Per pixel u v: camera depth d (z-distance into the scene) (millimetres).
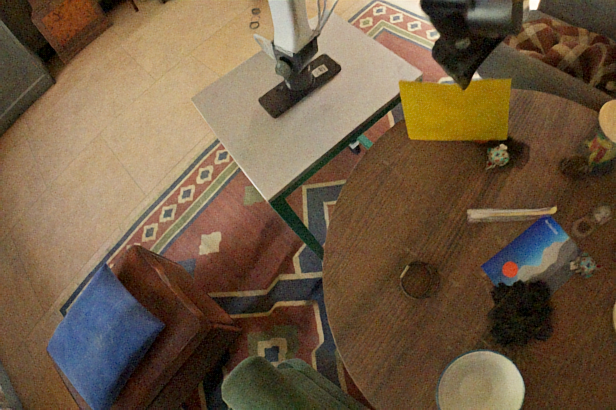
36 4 1619
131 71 1891
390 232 644
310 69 814
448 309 560
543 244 624
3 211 1287
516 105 819
